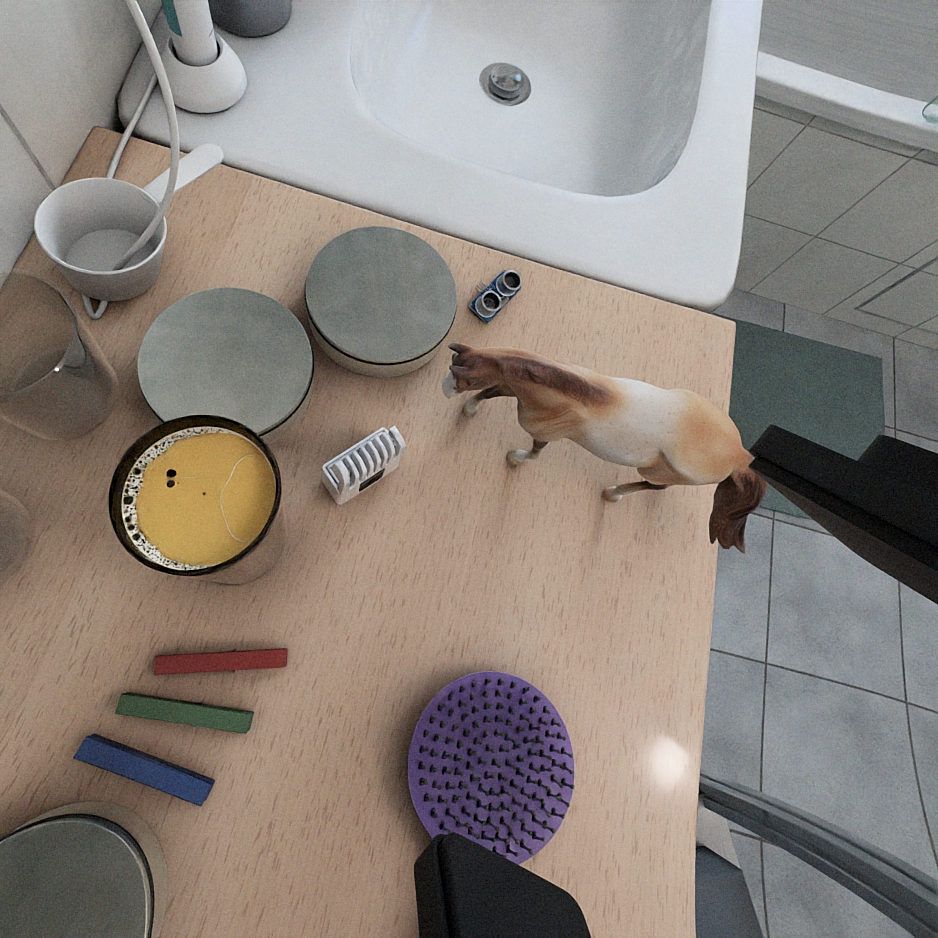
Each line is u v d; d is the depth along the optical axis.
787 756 1.292
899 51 1.685
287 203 0.507
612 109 0.778
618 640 0.441
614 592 0.451
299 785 0.381
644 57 0.795
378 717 0.400
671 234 0.564
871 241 1.399
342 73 0.559
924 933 0.745
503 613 0.433
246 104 0.531
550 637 0.434
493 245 0.531
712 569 0.470
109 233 0.467
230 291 0.439
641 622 0.448
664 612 0.453
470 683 0.397
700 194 0.584
